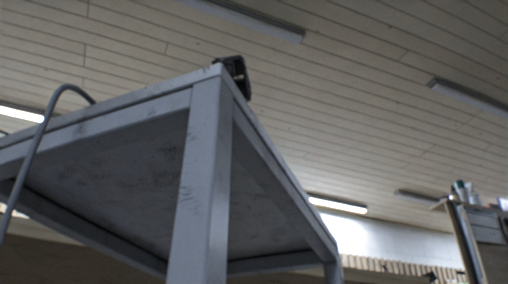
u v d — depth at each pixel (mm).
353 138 3549
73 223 480
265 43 2618
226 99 281
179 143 356
